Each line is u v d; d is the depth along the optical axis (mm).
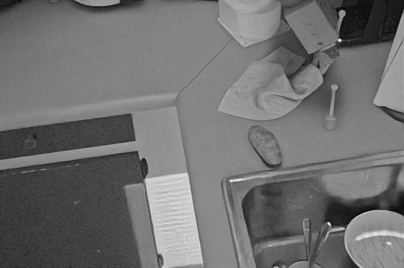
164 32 1543
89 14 1610
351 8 1530
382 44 1469
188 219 1793
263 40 1500
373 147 1253
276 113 1327
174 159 1611
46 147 1492
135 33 1546
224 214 1160
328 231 1138
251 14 1448
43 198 1615
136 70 1450
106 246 1795
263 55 1464
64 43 1533
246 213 1220
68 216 1679
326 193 1248
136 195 1659
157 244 1856
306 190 1234
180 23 1564
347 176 1224
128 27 1564
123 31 1554
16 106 1388
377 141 1263
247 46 1487
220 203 1177
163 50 1495
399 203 1292
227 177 1214
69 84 1429
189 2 1623
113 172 1585
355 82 1385
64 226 1706
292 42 1491
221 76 1421
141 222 1741
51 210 1652
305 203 1259
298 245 1306
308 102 1350
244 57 1462
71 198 1631
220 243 1117
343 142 1266
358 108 1330
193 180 1221
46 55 1505
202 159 1254
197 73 1432
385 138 1268
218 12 1587
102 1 1584
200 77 1422
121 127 1481
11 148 1478
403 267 1238
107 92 1404
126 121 1470
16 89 1426
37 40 1546
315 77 1363
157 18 1583
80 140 1491
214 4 1612
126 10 1613
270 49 1477
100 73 1450
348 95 1358
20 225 1677
